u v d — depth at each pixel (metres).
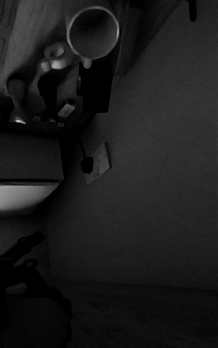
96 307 0.333
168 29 0.401
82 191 0.697
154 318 0.240
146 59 0.451
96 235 0.603
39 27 0.368
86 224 0.661
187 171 0.350
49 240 0.982
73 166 0.773
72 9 0.282
